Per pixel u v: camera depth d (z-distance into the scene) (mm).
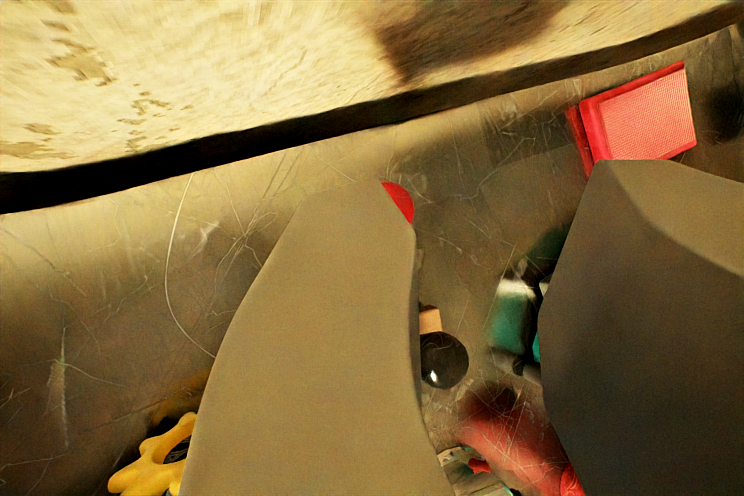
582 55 324
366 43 154
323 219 68
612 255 69
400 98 272
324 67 166
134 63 115
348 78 191
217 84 148
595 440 87
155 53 112
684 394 60
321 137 326
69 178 216
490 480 225
